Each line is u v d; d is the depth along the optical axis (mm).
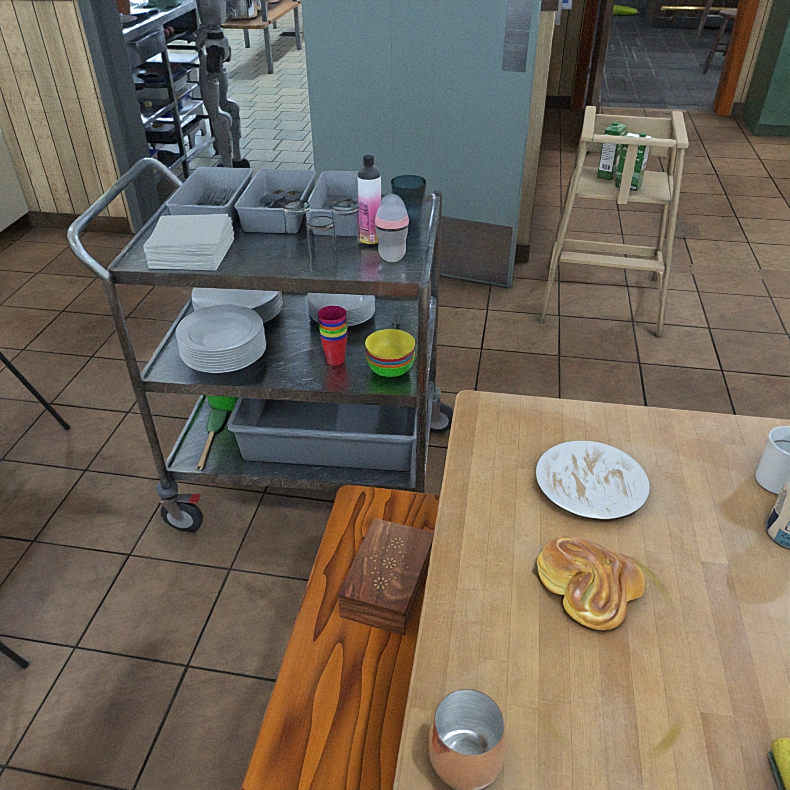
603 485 1245
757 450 1319
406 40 2811
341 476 2020
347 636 1344
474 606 1061
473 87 2817
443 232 3232
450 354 2874
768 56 4719
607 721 922
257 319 1884
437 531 1176
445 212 3173
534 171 3207
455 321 3066
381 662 1301
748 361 2810
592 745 898
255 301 2042
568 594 1034
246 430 1972
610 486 1243
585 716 927
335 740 1190
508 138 2880
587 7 4943
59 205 3756
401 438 1931
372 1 2775
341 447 1994
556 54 5169
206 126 5159
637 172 2757
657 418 1394
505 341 2942
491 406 1429
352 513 1587
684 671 975
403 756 890
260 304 2004
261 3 5937
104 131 3458
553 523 1186
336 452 2010
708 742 899
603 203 4012
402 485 1978
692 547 1143
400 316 2081
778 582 1088
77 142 3519
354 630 1354
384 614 1322
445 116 2926
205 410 2259
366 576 1364
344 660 1305
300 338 2002
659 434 1357
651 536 1162
